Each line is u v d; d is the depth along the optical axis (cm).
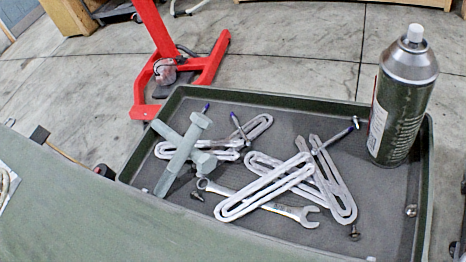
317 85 117.7
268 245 28.6
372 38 129.1
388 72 24.3
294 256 27.0
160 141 50.0
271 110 47.8
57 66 219.6
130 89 154.8
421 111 25.8
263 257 27.8
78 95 170.4
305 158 37.3
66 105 167.1
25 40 350.3
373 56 120.5
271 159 40.7
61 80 196.2
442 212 69.0
